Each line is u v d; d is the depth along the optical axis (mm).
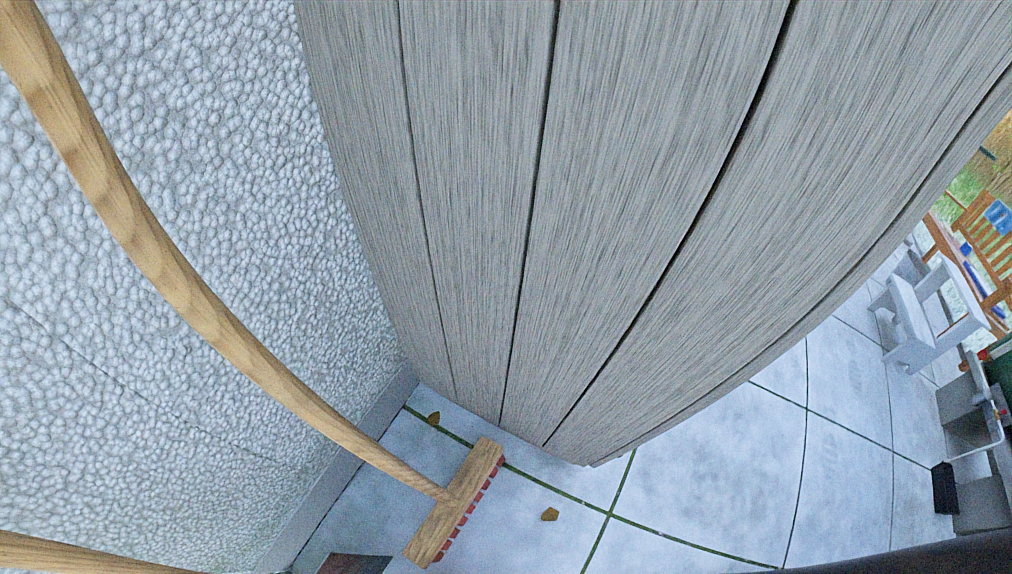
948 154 74
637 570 629
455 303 457
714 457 802
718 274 224
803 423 843
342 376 573
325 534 650
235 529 391
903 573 147
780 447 802
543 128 227
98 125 80
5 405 79
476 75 207
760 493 722
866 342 1039
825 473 724
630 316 306
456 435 842
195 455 300
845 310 1148
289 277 381
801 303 196
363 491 731
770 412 876
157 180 187
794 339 224
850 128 109
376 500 721
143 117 151
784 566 569
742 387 934
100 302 163
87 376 156
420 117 257
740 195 176
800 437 814
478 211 307
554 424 619
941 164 80
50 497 107
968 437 617
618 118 185
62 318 128
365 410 703
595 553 661
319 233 400
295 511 553
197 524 308
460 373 662
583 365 410
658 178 200
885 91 83
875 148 105
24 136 69
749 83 130
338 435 293
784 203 162
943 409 741
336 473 666
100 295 162
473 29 182
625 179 213
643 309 300
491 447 725
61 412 128
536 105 205
